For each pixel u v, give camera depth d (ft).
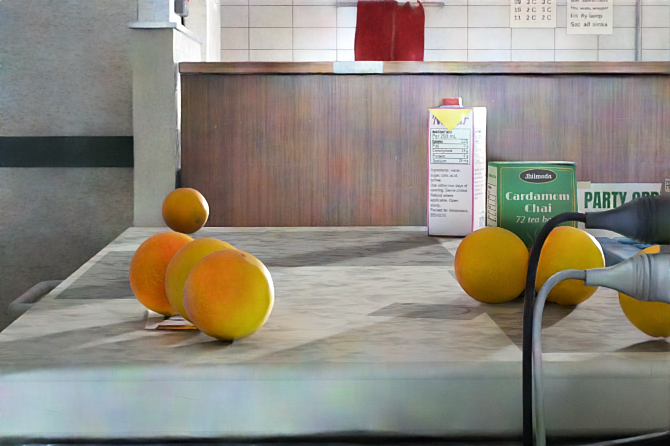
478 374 3.960
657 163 13.132
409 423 3.954
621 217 3.505
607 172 13.126
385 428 3.954
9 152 16.639
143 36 12.704
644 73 12.968
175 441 3.975
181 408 3.935
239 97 12.993
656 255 3.519
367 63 12.802
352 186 13.076
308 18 23.797
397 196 13.093
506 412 3.959
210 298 4.207
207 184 13.041
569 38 23.930
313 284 5.629
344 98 13.017
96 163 16.673
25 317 4.790
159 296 4.680
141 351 4.145
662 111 13.099
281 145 13.033
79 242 16.756
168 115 12.759
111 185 16.718
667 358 4.025
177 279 4.457
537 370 3.545
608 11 23.906
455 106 7.565
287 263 6.343
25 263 16.758
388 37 23.592
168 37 12.710
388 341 4.311
